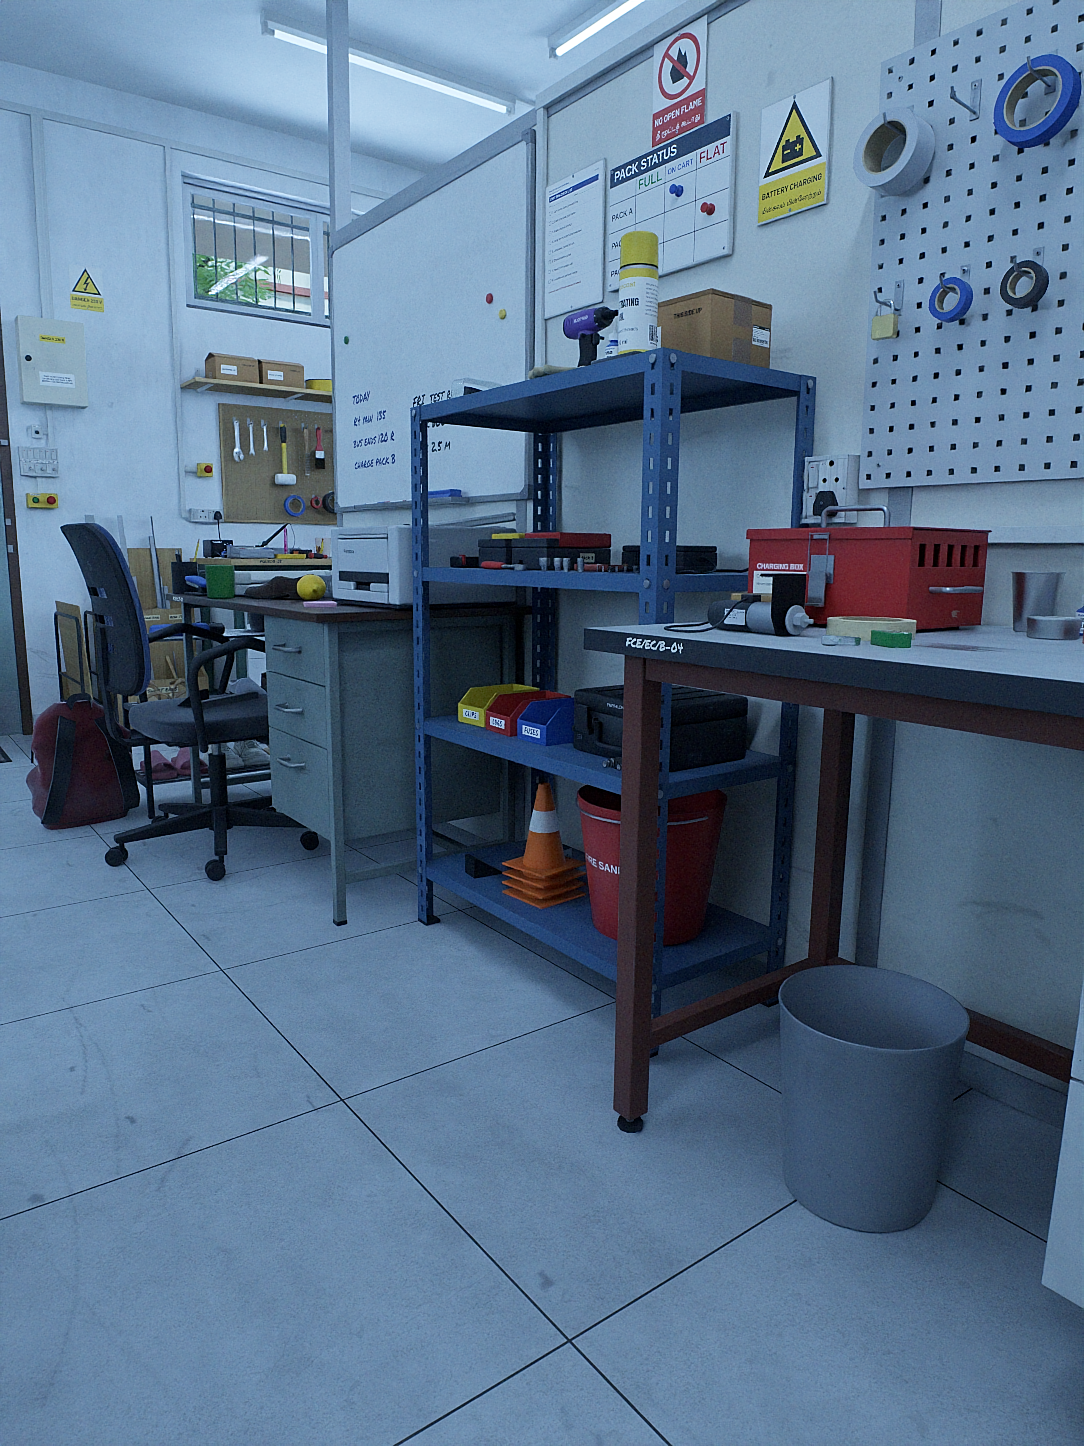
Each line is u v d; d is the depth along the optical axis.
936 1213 1.266
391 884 2.533
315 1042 1.709
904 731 1.614
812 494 1.662
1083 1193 0.869
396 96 4.422
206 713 2.599
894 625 1.151
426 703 2.206
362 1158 1.379
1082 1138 0.866
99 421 4.512
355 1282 1.139
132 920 2.263
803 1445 0.926
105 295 4.443
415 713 2.190
